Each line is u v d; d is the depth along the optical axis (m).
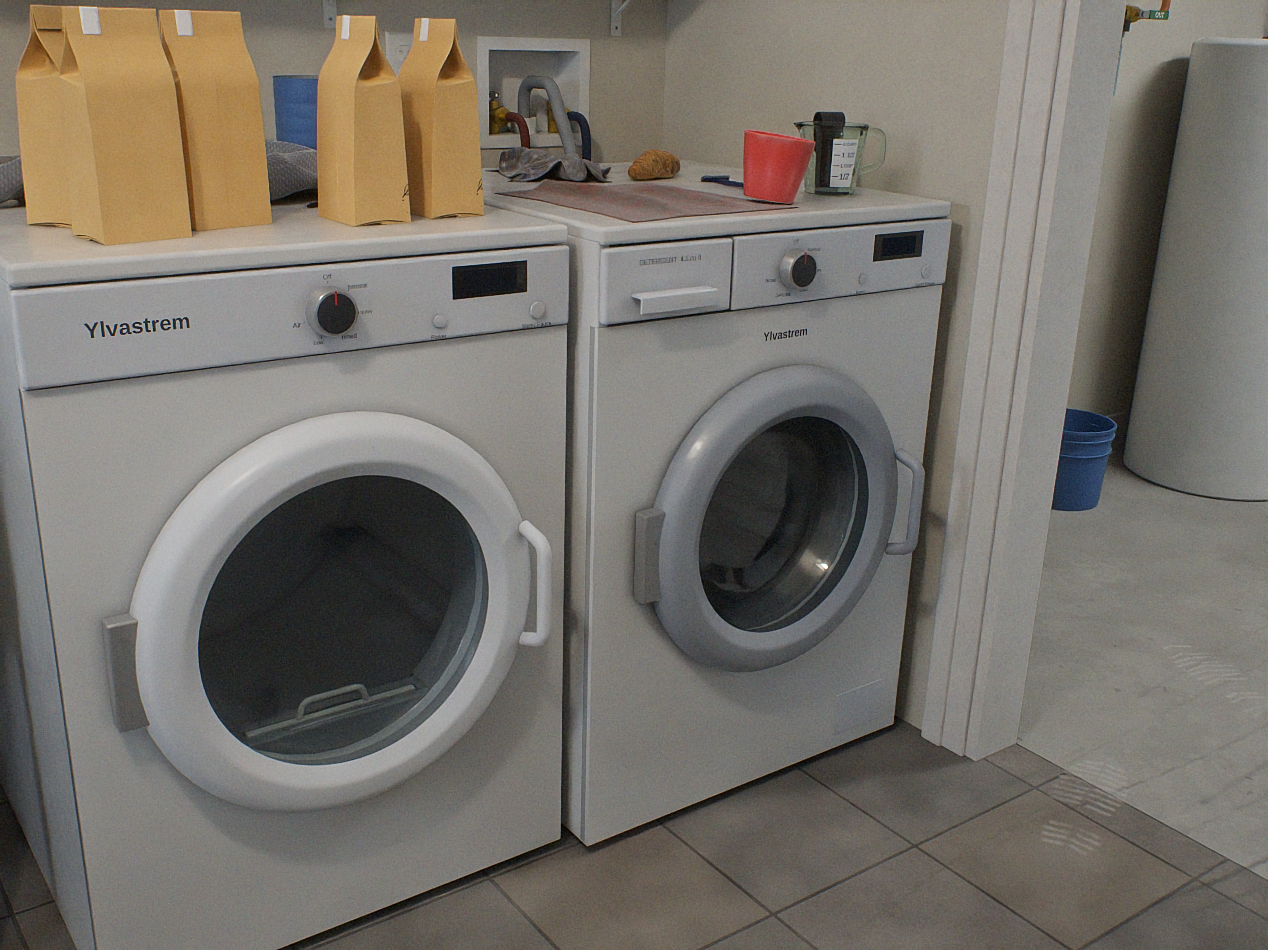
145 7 2.061
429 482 1.636
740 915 1.888
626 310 1.732
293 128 2.011
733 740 2.132
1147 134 3.733
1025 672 2.323
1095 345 3.887
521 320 1.686
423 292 1.590
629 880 1.958
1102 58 1.947
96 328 1.373
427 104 1.665
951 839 2.083
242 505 1.485
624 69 2.623
